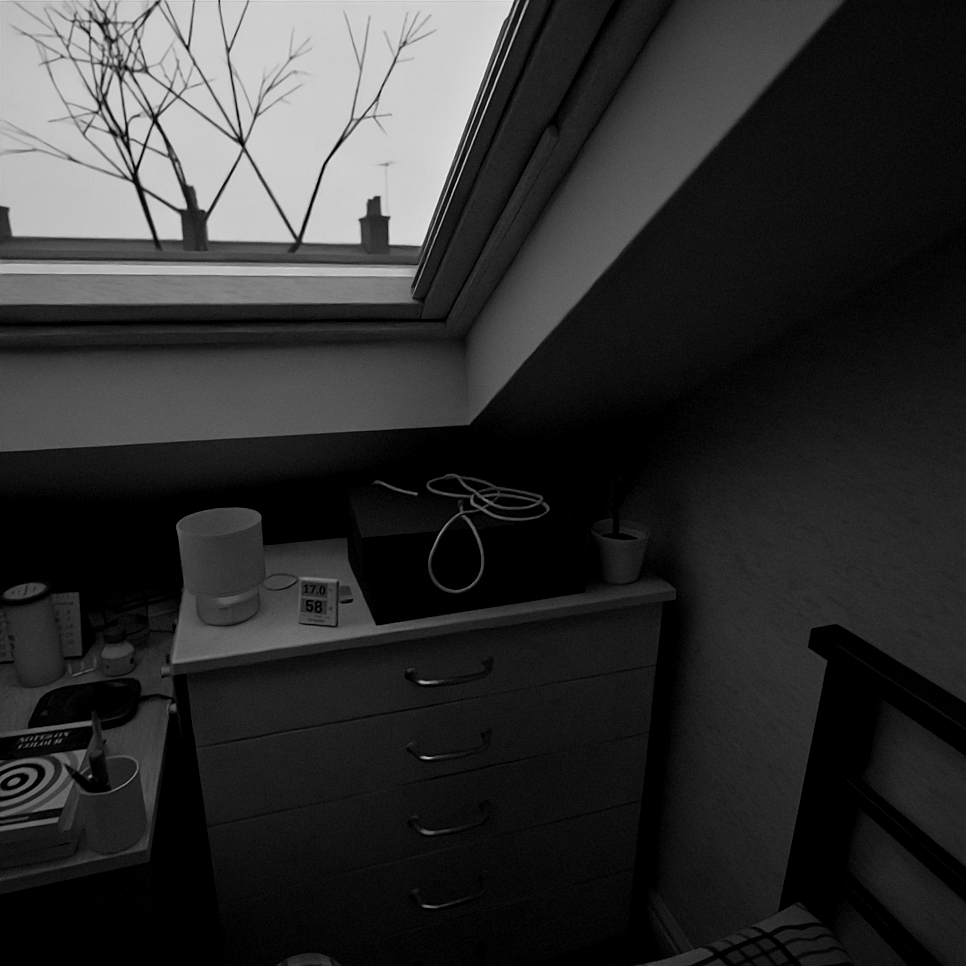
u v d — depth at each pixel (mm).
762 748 1099
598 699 1228
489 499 1189
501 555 1085
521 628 1131
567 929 1382
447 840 1215
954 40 464
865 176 616
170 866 1673
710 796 1247
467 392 1242
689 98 572
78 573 1449
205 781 1033
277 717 1039
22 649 1132
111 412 1068
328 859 1147
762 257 747
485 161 801
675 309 856
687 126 578
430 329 1181
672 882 1398
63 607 1235
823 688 880
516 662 1148
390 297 1114
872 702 886
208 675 985
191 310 1037
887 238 744
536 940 1363
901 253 786
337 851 1148
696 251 713
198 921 1509
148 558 1585
